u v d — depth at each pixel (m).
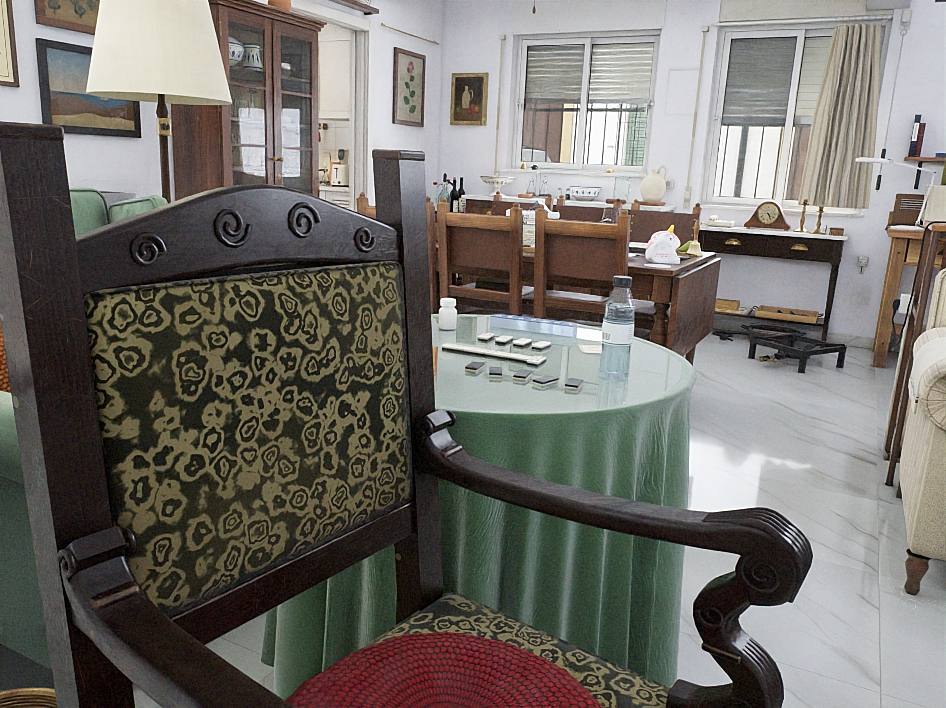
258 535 0.860
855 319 5.335
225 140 3.936
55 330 0.666
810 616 1.981
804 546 0.824
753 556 0.821
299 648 1.417
